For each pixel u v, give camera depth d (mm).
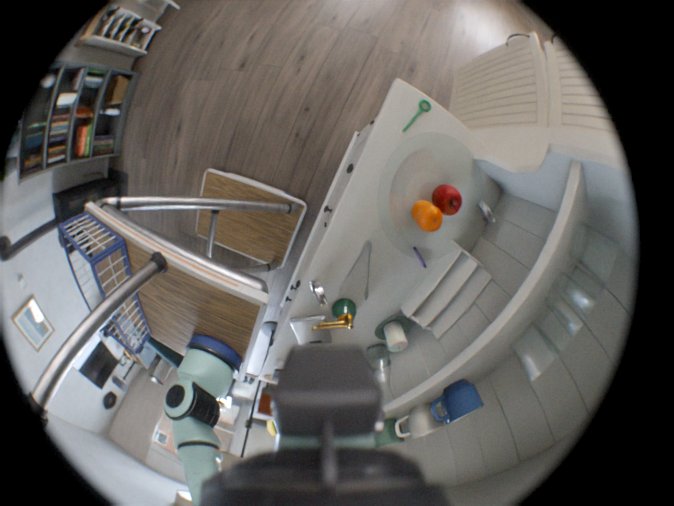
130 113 781
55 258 506
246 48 673
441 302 452
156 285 338
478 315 362
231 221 1130
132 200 395
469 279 427
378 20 511
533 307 141
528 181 203
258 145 1033
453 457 164
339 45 674
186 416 215
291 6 469
